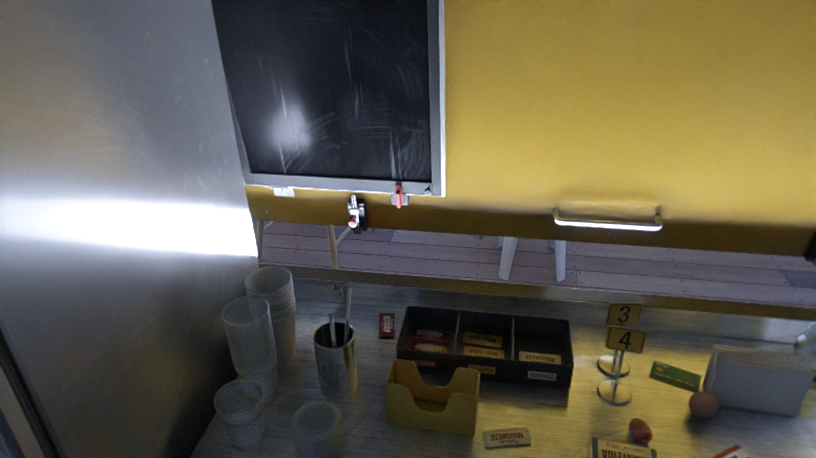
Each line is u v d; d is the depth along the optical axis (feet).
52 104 2.216
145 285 2.868
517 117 3.965
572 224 4.461
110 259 2.599
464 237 10.843
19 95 2.068
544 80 3.766
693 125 3.796
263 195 4.795
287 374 3.735
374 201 4.640
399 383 3.469
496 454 3.172
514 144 4.101
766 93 3.590
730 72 3.545
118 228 2.638
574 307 4.027
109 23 2.498
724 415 3.373
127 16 2.610
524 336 3.958
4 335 2.069
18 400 2.177
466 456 3.165
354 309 4.297
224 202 3.622
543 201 4.370
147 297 2.891
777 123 3.698
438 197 4.509
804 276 9.533
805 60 3.433
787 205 4.056
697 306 3.921
